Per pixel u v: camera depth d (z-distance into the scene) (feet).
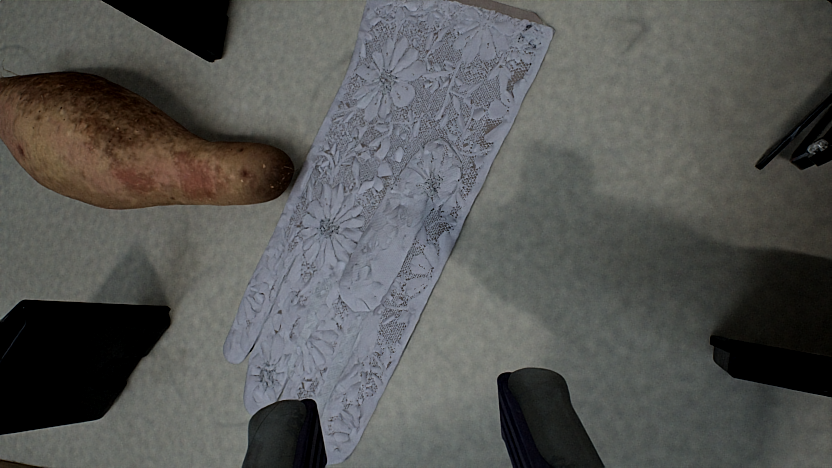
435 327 0.987
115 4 0.991
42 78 1.114
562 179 0.956
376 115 1.069
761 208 0.858
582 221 0.936
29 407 0.994
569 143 0.960
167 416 1.128
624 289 0.902
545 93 0.985
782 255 0.841
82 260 1.251
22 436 1.236
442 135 1.023
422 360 0.986
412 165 1.028
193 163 1.072
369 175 1.055
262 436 0.409
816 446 0.795
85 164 1.057
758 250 0.852
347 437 0.998
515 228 0.968
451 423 0.955
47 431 1.216
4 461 1.249
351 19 1.125
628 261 0.906
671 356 0.868
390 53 1.077
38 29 1.399
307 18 1.157
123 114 1.064
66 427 1.202
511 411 0.414
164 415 1.131
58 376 1.001
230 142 1.070
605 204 0.929
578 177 0.948
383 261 1.007
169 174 1.077
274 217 1.116
